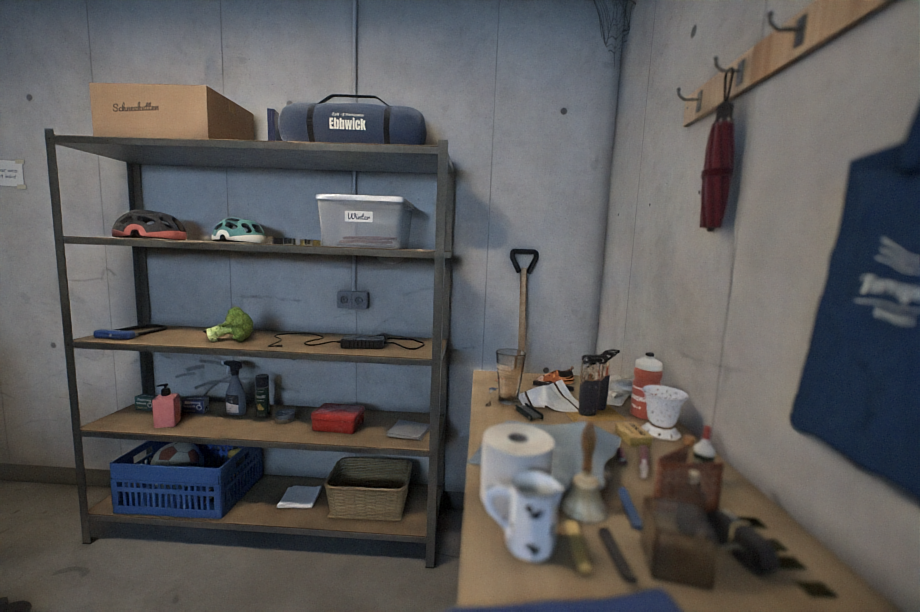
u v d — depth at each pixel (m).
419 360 1.588
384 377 2.016
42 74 1.897
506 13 1.773
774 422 0.771
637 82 1.560
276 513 1.795
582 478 0.702
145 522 1.736
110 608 1.458
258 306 1.997
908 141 0.489
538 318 1.943
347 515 1.775
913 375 0.490
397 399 2.028
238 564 1.680
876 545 0.568
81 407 2.111
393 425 1.854
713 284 0.992
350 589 1.579
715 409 0.961
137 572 1.620
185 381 2.066
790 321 0.743
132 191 1.928
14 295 2.046
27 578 1.571
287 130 1.592
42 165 1.953
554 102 1.812
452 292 1.945
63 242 1.588
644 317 1.395
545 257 1.904
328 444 1.655
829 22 0.667
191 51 1.853
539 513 0.578
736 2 0.950
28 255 2.015
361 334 1.992
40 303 2.046
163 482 1.726
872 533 0.574
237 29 1.832
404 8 1.789
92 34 1.863
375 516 1.775
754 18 0.883
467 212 1.893
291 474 2.107
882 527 0.561
